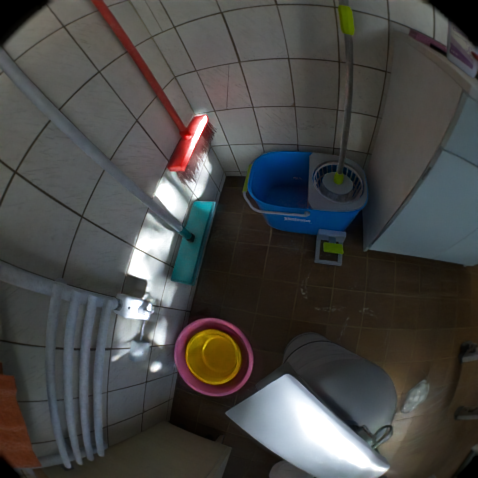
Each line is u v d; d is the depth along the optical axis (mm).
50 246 295
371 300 740
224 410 732
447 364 487
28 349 218
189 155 600
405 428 443
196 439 602
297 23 274
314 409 97
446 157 215
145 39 328
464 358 401
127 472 264
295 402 99
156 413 657
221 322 756
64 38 111
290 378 107
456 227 377
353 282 787
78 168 330
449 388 422
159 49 402
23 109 140
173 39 366
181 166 574
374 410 166
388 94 385
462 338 493
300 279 854
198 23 309
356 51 300
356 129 600
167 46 392
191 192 817
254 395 103
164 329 734
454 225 375
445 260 596
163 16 265
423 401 469
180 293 831
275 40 353
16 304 209
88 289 405
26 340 218
